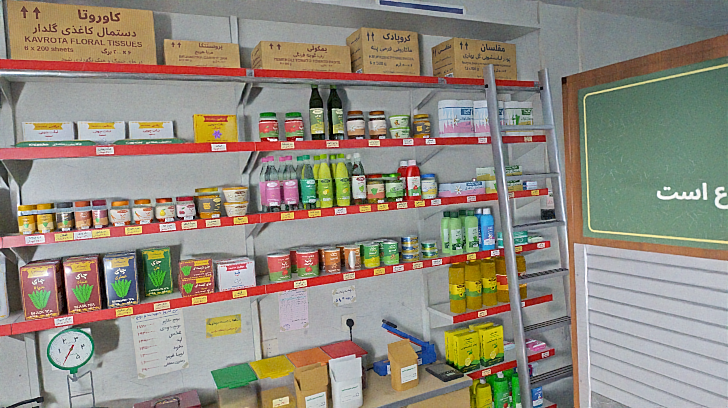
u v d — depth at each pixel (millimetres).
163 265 1945
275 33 2275
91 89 1944
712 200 900
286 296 2340
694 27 3776
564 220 2498
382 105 2535
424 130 2363
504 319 2933
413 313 2664
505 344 2762
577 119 1162
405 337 2446
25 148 1620
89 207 1949
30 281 1657
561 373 2410
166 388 2107
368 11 2214
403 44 2303
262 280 2113
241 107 2180
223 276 1941
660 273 1013
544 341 3110
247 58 2219
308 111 2355
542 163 3072
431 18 2370
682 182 948
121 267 1777
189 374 2149
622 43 3396
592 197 1141
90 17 1750
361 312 2522
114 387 2016
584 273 1178
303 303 2379
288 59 2041
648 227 1020
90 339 1737
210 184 2157
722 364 914
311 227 2373
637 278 1062
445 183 2459
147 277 1920
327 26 2390
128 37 1804
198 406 1949
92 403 1981
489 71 2372
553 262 3132
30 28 1673
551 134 2530
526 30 2674
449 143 2391
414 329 2669
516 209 2913
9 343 1836
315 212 2086
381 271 2235
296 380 2013
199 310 2163
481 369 2528
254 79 1909
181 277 1870
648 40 3524
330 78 2106
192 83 2042
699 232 926
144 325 2062
